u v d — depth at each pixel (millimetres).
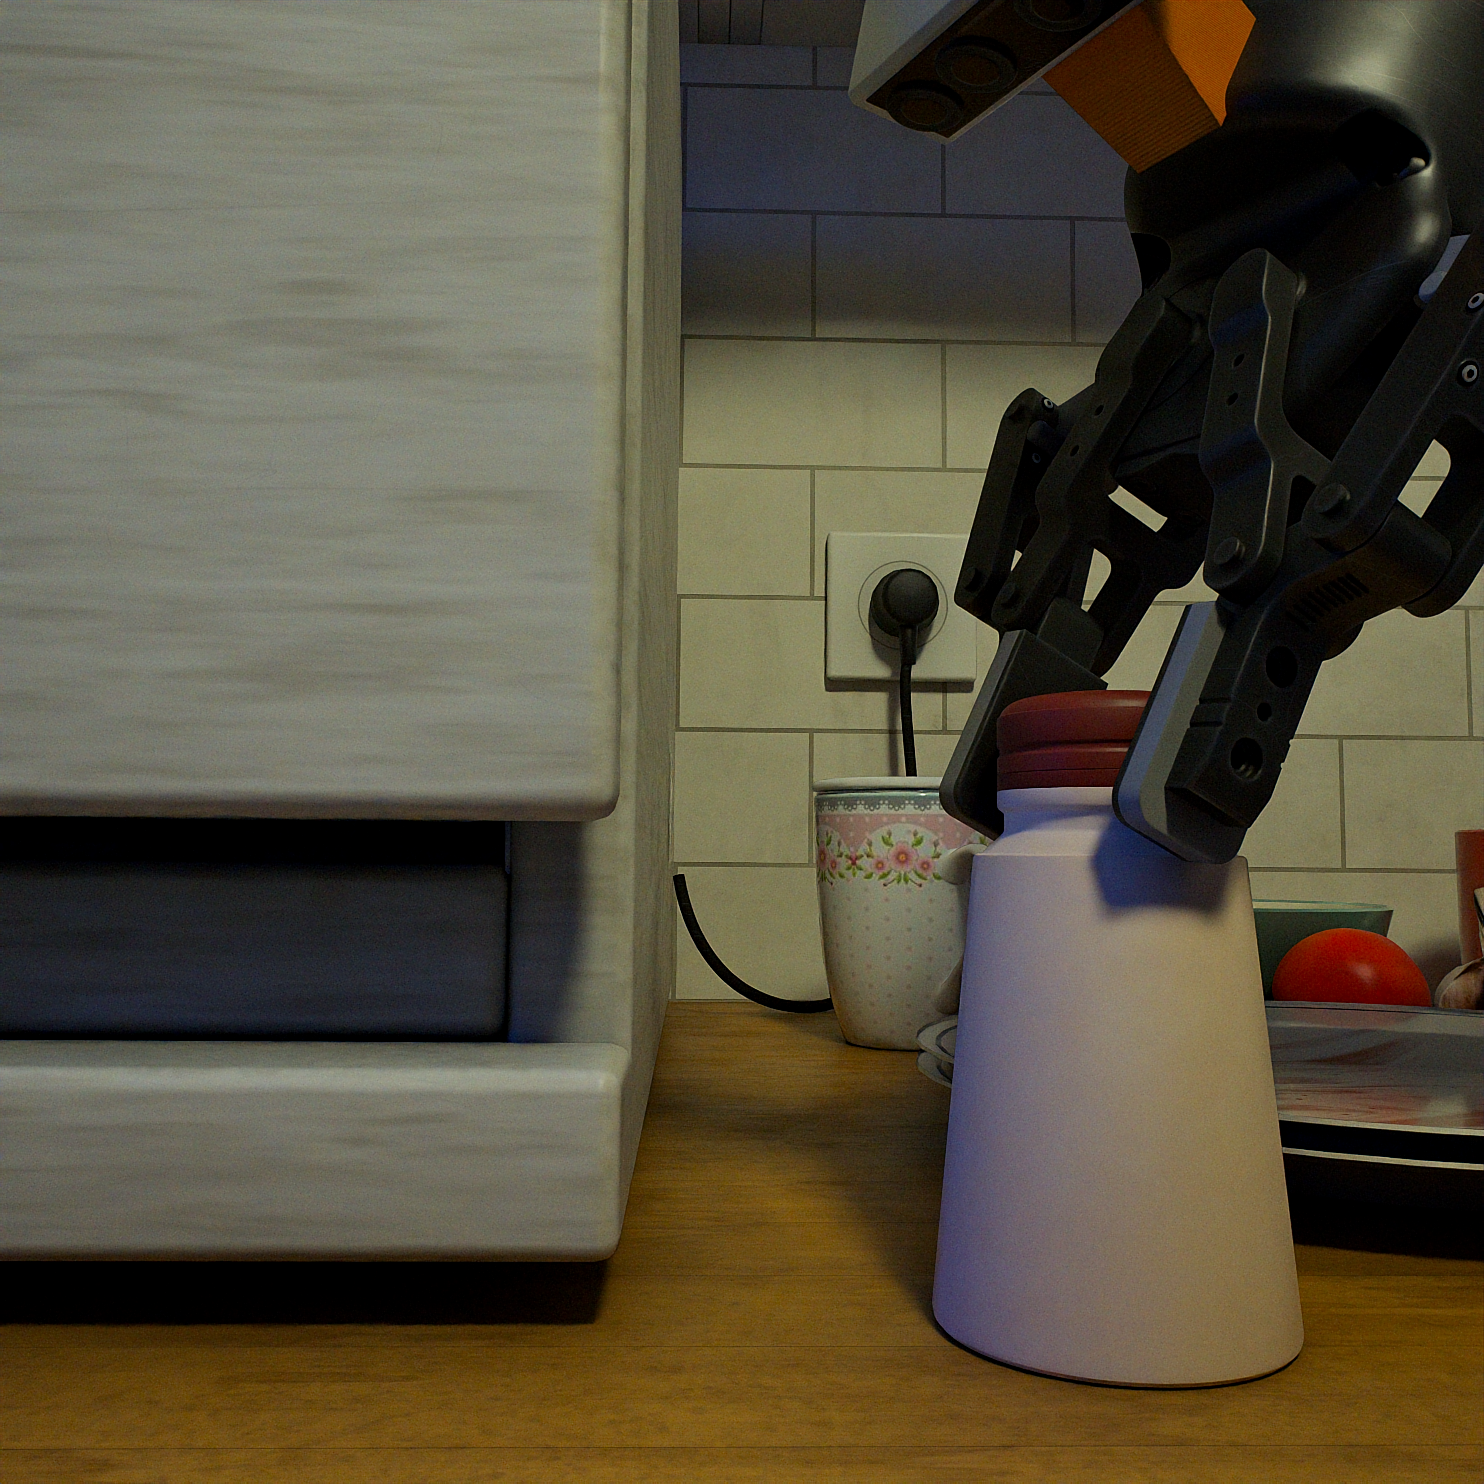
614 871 281
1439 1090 424
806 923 790
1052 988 231
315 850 693
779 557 807
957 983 580
